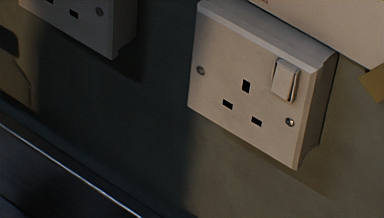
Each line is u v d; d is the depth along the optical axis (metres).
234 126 0.702
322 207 0.740
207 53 0.680
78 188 0.865
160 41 0.752
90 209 0.871
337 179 0.715
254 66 0.659
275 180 0.756
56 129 0.899
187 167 0.813
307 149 0.695
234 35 0.656
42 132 0.915
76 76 0.839
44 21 0.826
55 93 0.870
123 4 0.731
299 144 0.674
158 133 0.812
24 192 0.924
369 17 0.612
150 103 0.798
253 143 0.700
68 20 0.753
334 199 0.728
